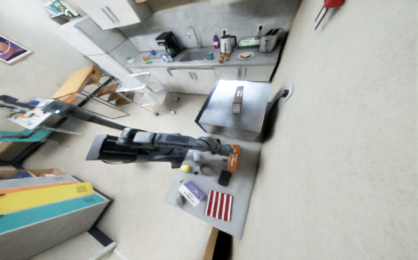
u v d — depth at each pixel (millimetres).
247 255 411
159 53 1968
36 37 2336
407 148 104
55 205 1228
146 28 1679
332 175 171
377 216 110
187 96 2489
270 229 306
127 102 2867
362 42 194
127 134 435
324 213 165
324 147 205
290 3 1057
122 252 1286
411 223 89
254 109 609
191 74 1759
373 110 143
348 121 173
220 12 1261
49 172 2127
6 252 880
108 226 1458
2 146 2248
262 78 1461
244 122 580
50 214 1104
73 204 1311
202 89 2093
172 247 1217
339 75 225
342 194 148
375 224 109
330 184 170
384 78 142
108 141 690
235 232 566
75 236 1296
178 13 1379
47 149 2557
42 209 1135
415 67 116
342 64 227
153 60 1873
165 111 2384
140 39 1900
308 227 185
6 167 2260
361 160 139
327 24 352
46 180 1622
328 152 193
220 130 700
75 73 2131
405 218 93
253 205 533
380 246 102
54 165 2244
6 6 2000
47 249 1102
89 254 1161
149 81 2329
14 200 1097
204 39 1609
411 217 90
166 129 2115
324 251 148
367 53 177
